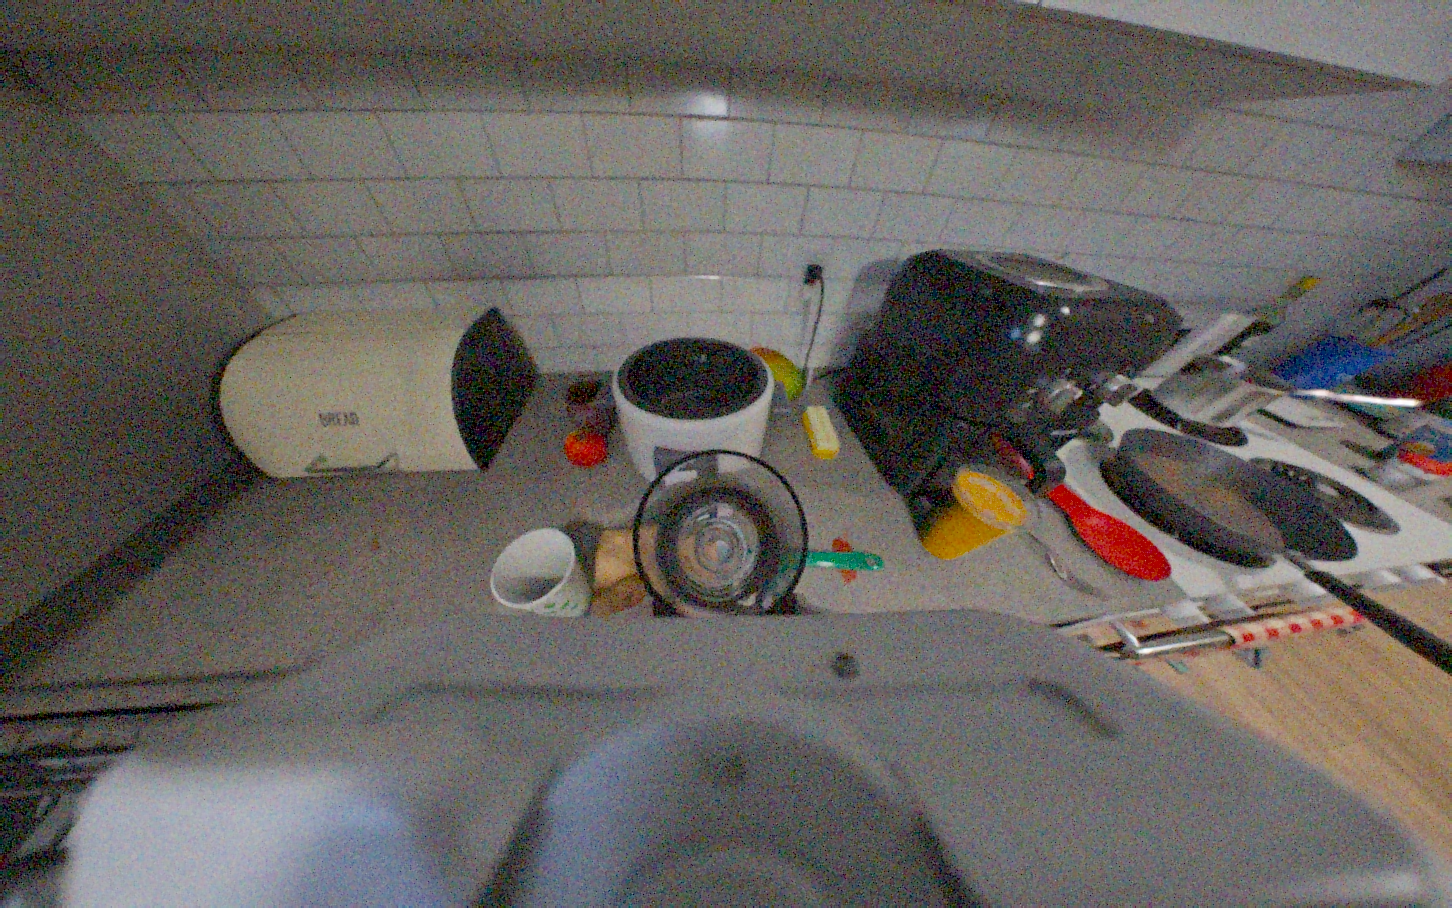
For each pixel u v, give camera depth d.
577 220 0.503
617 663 0.071
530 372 0.709
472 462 0.482
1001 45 0.254
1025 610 0.372
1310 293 0.722
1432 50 0.213
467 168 0.438
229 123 0.374
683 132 0.436
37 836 0.210
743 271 0.591
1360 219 0.593
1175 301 0.719
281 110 0.372
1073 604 0.378
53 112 0.340
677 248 0.551
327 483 0.467
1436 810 0.815
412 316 0.499
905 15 0.219
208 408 0.470
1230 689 1.030
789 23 0.247
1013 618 0.085
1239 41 0.206
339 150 0.406
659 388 0.538
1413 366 0.852
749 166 0.472
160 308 0.423
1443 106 0.461
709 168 0.470
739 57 0.344
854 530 0.448
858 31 0.253
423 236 0.494
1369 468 0.572
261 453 0.432
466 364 0.456
